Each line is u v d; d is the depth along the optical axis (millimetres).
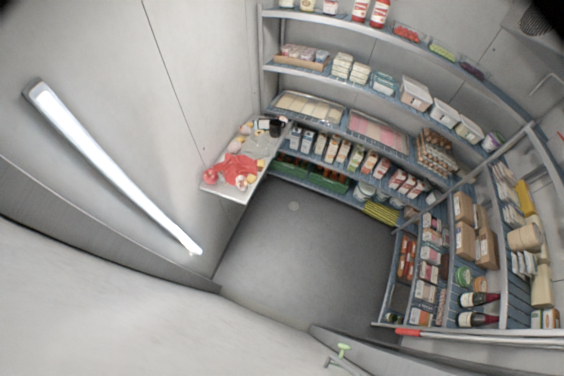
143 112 460
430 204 1257
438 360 932
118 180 453
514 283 441
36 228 214
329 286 1723
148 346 178
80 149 304
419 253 1257
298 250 1842
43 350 67
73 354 87
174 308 420
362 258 1811
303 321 1620
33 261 143
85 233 340
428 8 414
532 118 442
